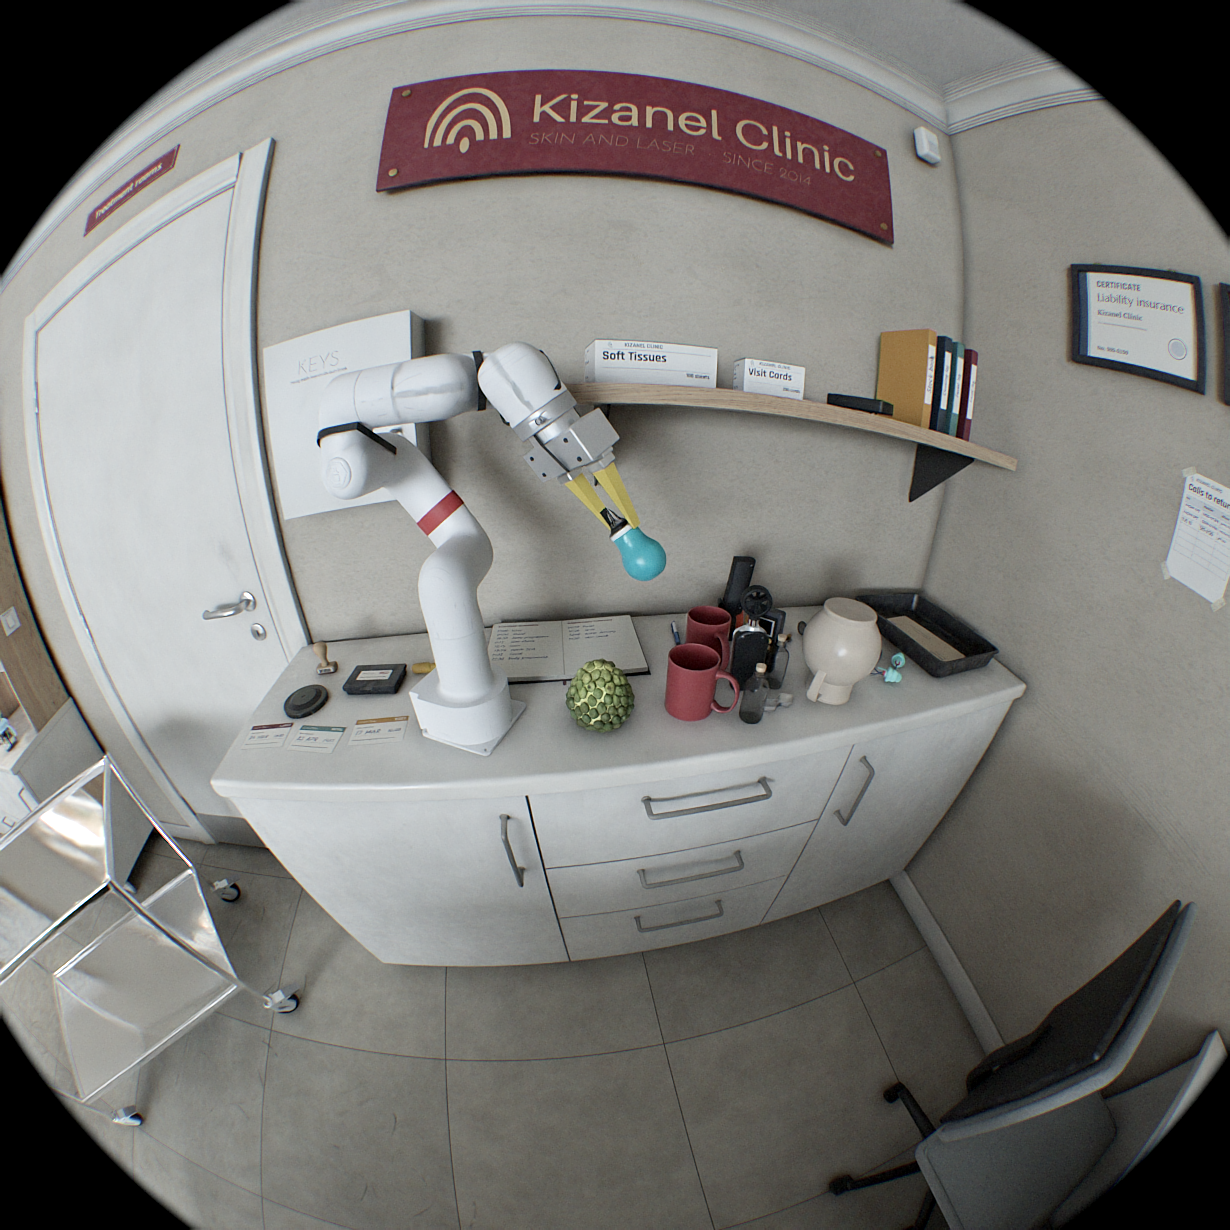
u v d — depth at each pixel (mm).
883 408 606
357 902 717
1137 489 402
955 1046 657
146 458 529
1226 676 236
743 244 608
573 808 639
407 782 547
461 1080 701
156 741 891
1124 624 484
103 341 312
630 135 426
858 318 710
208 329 451
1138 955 214
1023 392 622
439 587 506
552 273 603
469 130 368
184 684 832
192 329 432
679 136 434
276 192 335
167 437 531
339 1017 773
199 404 529
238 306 447
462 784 558
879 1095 604
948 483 949
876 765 754
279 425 554
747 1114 639
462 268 563
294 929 981
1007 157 274
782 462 875
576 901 803
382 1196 325
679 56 307
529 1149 552
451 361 388
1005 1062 322
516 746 624
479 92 311
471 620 553
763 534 958
